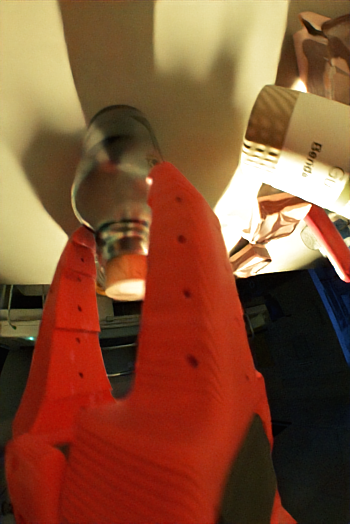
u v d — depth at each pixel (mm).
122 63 68
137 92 83
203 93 90
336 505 548
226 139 121
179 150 122
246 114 105
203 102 95
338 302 5984
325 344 2627
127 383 3135
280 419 2469
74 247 63
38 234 155
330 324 2594
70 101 77
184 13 52
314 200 88
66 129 90
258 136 78
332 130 59
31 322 517
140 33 57
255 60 75
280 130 71
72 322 52
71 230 163
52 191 123
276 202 171
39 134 86
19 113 71
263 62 76
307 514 590
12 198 115
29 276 209
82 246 66
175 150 122
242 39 64
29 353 1332
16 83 58
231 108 101
